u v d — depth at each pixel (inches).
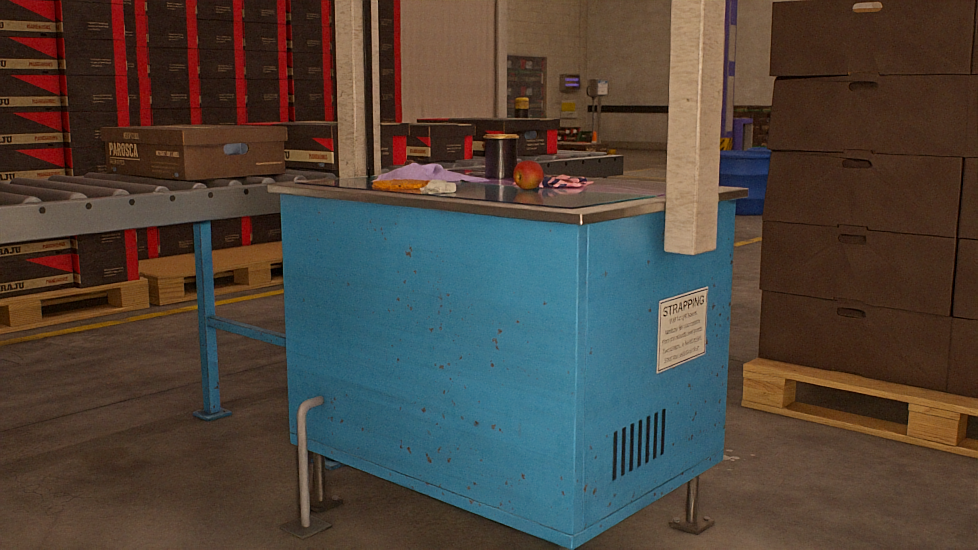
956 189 105.33
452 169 102.97
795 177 117.82
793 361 121.44
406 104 281.80
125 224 81.68
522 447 72.03
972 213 104.77
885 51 108.36
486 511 75.52
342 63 94.62
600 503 72.23
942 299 107.88
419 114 286.58
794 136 116.96
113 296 178.85
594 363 69.30
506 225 70.10
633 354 73.25
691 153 70.41
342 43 94.22
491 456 74.32
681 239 71.95
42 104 163.11
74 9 163.26
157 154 93.70
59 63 164.36
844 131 112.81
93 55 166.84
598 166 134.16
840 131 113.12
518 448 72.31
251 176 96.36
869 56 109.64
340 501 93.26
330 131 103.03
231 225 215.87
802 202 117.53
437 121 132.47
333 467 101.83
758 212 322.10
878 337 113.68
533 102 358.81
